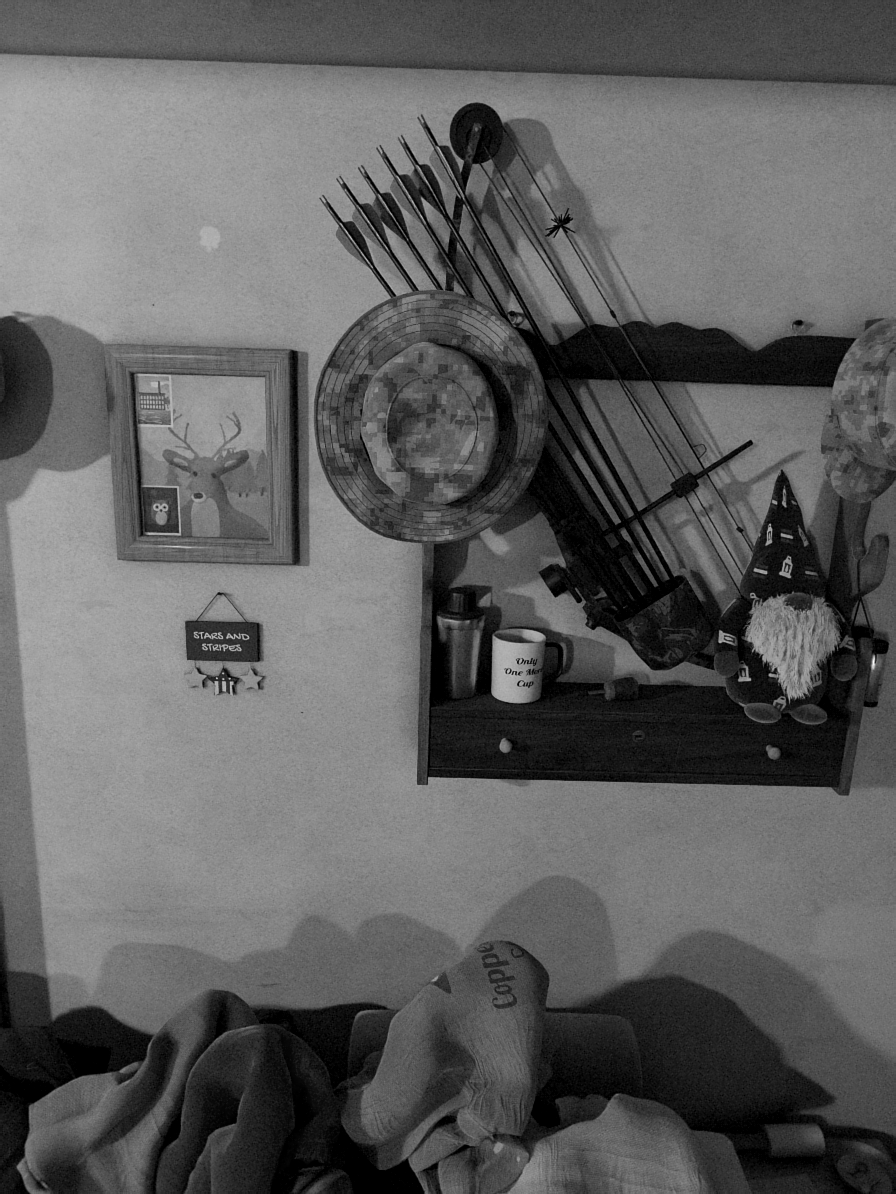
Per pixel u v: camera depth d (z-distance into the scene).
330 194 1.166
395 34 1.023
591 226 1.178
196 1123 0.979
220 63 1.126
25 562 1.291
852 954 1.468
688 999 1.490
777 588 1.171
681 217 1.175
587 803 1.395
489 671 1.338
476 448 1.019
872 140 1.153
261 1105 0.950
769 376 1.211
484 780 1.384
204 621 1.310
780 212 1.175
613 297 1.201
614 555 1.184
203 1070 1.003
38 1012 1.489
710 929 1.455
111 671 1.334
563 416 1.132
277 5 0.956
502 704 1.236
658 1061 1.521
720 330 1.195
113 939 1.454
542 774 1.242
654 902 1.441
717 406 1.239
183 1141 0.974
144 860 1.417
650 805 1.397
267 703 1.349
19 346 1.213
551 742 1.230
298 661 1.332
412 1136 1.029
